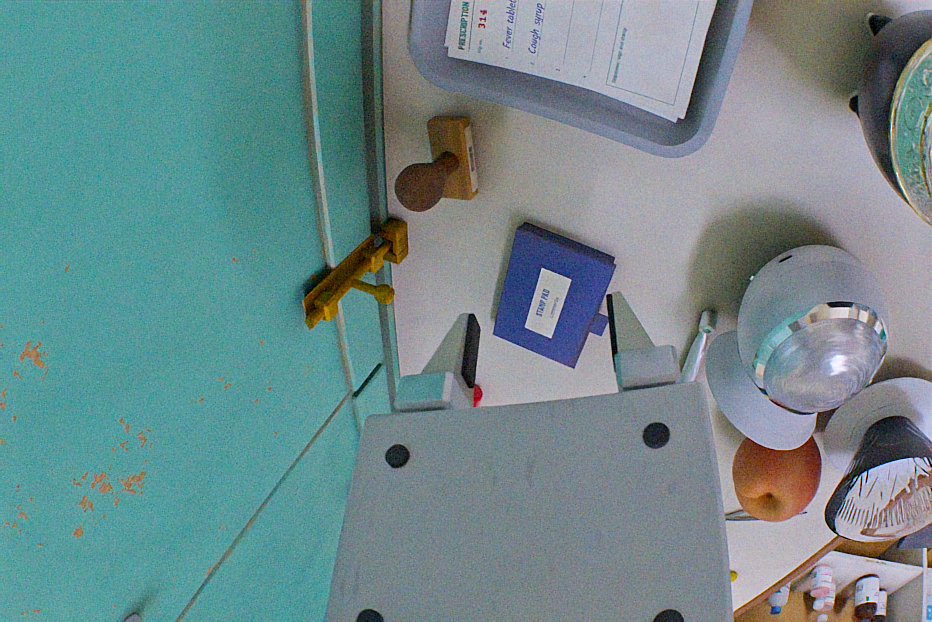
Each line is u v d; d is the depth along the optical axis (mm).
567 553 96
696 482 99
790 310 234
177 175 215
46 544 163
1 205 126
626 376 130
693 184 299
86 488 192
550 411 122
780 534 456
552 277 368
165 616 259
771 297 247
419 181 301
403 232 410
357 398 464
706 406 111
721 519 91
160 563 254
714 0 222
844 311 217
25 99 122
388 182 396
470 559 101
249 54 230
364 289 370
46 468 166
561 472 110
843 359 218
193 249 241
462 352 162
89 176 165
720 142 275
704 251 321
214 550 310
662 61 255
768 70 237
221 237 259
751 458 342
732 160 278
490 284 415
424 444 125
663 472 103
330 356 411
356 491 120
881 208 246
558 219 355
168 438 251
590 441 114
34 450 158
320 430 429
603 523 99
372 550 108
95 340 190
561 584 92
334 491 483
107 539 208
